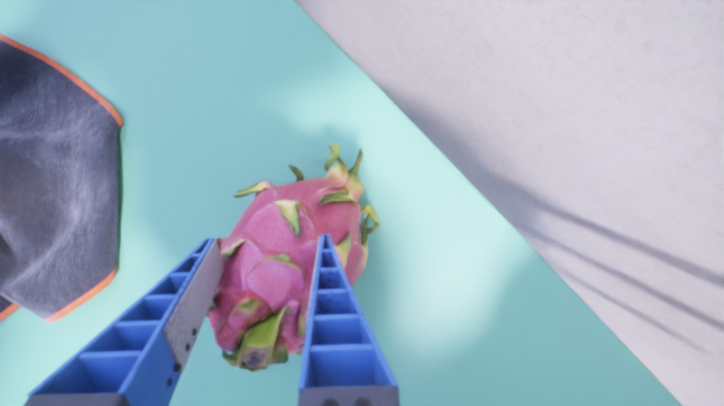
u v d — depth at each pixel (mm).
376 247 271
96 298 257
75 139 250
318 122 271
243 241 189
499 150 556
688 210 354
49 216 250
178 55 265
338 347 123
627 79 299
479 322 274
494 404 273
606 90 323
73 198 252
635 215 423
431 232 274
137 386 117
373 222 271
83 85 258
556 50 333
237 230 203
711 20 223
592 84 330
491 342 275
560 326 278
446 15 414
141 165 261
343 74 273
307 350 122
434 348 272
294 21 271
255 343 162
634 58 281
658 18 246
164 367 133
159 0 265
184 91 265
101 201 247
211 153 265
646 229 426
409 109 706
